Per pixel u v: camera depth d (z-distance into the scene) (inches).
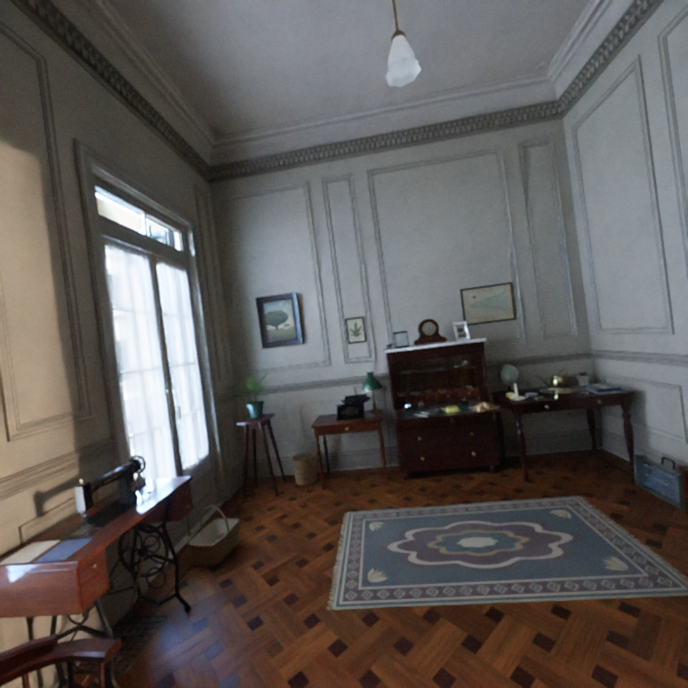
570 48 122.02
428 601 73.12
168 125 125.54
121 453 86.22
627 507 98.55
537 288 144.99
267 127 146.19
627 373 124.36
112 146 98.63
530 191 145.00
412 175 150.14
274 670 62.10
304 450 157.32
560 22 112.76
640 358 116.49
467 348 129.88
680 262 97.89
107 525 63.96
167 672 64.41
